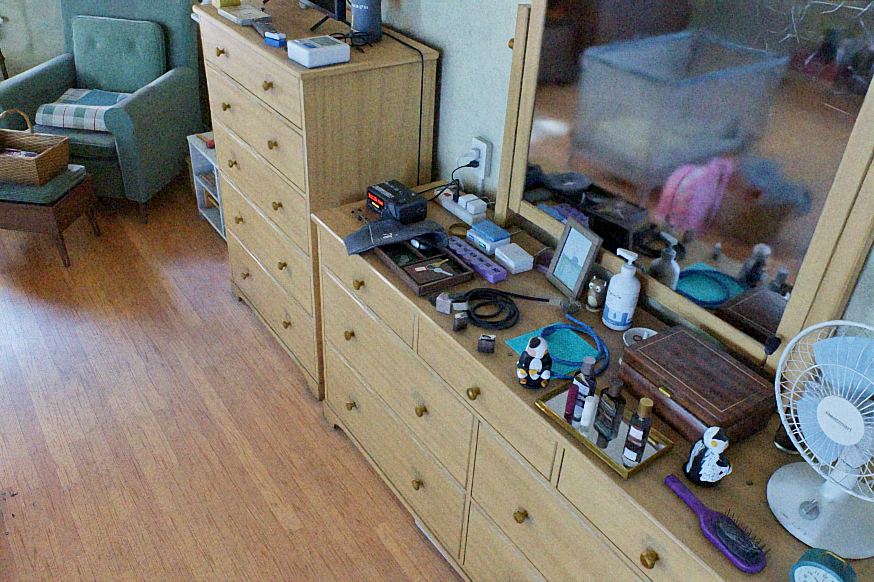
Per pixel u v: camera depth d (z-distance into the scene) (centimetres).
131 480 236.9
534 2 181.3
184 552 215.7
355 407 239.0
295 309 265.6
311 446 253.2
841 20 124.5
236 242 301.4
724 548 125.2
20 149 337.2
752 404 143.1
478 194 235.5
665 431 150.0
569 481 151.5
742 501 135.7
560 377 161.7
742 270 154.9
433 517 213.0
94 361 284.4
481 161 226.9
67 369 279.8
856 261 133.1
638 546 139.0
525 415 158.0
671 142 160.5
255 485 237.8
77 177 336.3
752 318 156.3
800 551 127.0
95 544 216.5
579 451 144.2
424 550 220.4
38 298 316.8
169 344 295.3
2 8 390.8
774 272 148.8
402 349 198.2
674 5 150.1
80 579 206.8
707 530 128.1
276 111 228.5
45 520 222.6
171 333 301.3
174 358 288.3
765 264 150.0
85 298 318.6
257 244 280.0
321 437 256.9
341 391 245.3
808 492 132.8
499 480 175.3
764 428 152.2
